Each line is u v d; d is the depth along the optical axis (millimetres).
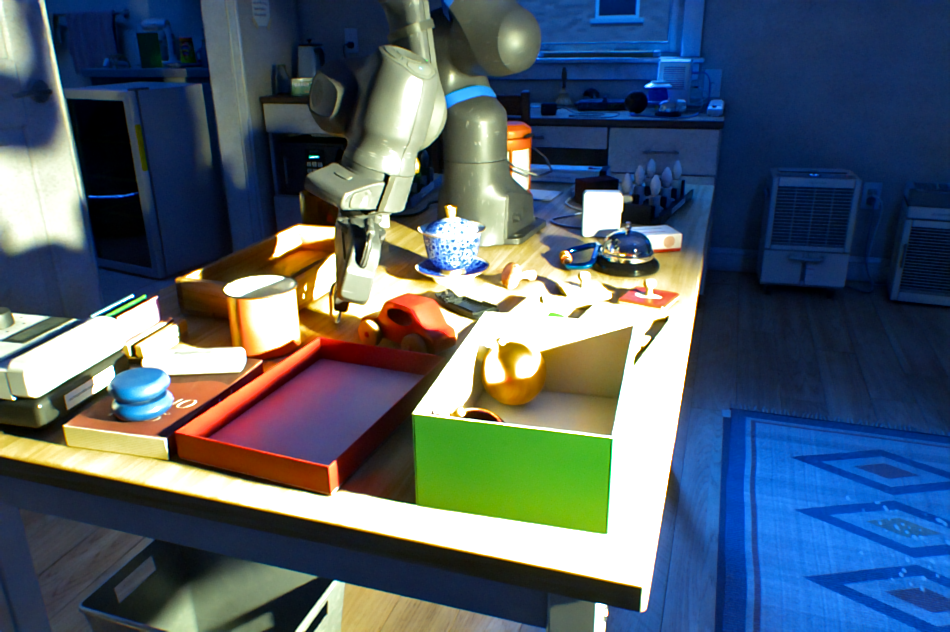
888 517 1776
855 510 1802
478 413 611
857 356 2622
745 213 3423
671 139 2835
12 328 802
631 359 707
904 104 3080
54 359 729
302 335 953
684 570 1625
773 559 1645
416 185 1695
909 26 2984
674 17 3318
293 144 3564
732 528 1748
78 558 1703
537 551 556
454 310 1017
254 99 3512
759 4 3123
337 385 812
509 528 582
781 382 2448
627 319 965
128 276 3641
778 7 3105
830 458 2015
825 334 2808
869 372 2503
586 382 778
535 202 1623
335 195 852
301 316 1015
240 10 3349
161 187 3477
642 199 1544
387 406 765
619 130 2884
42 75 2212
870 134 3156
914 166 3144
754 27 3158
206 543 718
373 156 877
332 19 3734
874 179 3208
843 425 2175
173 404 738
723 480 1935
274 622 1367
